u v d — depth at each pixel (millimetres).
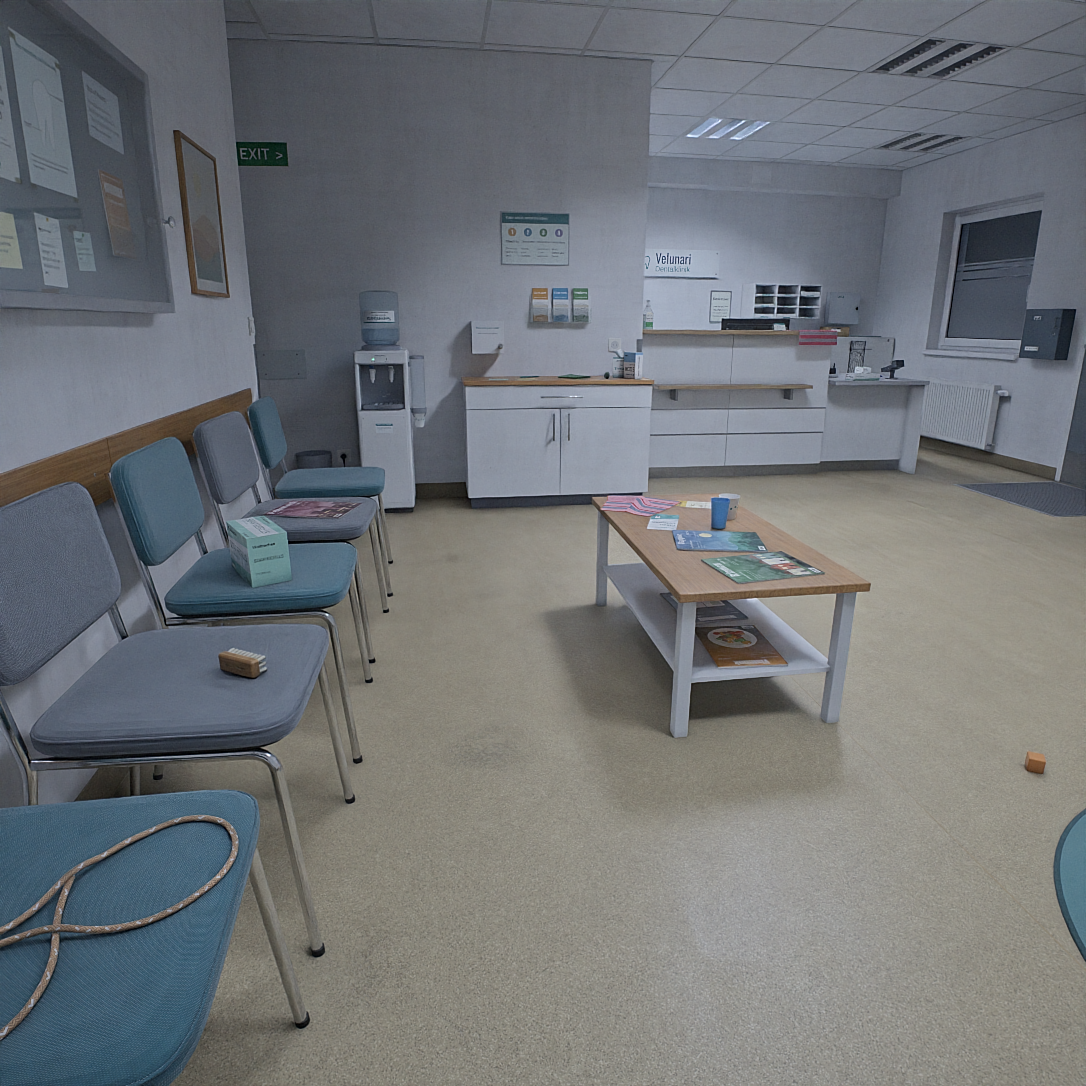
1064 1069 1070
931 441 6864
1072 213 5156
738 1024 1162
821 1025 1158
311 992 1216
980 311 6314
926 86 4576
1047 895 1421
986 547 3749
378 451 4258
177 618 1710
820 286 7187
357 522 2363
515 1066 1094
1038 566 3448
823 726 2057
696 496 2898
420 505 4585
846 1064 1092
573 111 4256
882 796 1744
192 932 751
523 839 1600
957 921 1363
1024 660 2460
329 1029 1150
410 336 4485
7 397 1371
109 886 817
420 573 3328
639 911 1399
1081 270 5114
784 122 5488
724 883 1470
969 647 2564
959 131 5604
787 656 2105
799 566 2039
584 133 4301
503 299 4509
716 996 1214
